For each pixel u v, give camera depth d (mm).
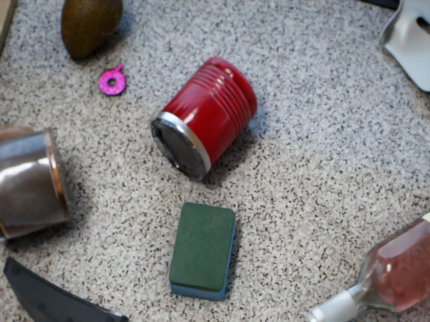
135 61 1235
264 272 1133
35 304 1042
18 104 1211
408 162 1187
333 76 1230
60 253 1139
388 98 1219
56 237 1147
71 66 1232
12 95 1216
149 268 1134
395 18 1241
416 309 1118
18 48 1241
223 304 1118
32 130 1198
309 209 1163
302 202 1166
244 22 1258
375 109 1213
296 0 1271
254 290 1125
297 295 1123
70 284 1126
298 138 1197
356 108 1213
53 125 1201
